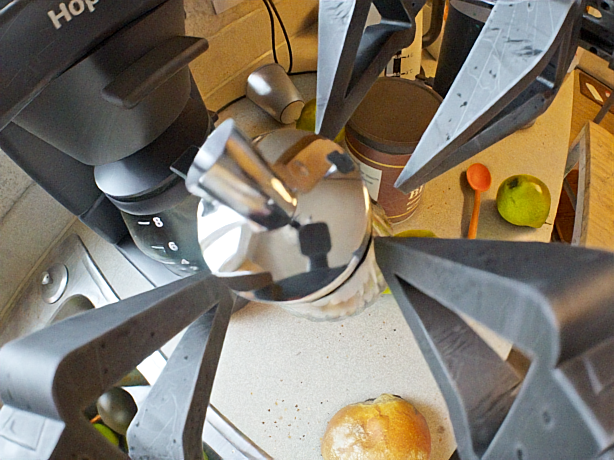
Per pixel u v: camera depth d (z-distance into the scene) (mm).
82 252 372
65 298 339
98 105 118
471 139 87
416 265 67
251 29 508
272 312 317
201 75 484
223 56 497
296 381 279
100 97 115
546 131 416
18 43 60
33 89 74
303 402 268
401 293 82
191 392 64
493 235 336
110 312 53
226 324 91
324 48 102
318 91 109
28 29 60
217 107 500
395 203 311
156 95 144
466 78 71
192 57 114
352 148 276
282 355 293
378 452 190
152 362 293
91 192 263
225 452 243
